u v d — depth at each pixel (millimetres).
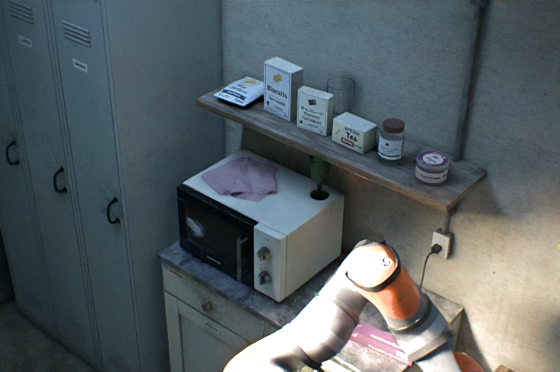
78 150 2882
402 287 1987
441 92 2401
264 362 2040
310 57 2675
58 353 3676
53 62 2750
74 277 3320
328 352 2023
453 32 2290
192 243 2861
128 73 2613
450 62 2338
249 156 2947
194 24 2768
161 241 3056
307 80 2727
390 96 2530
